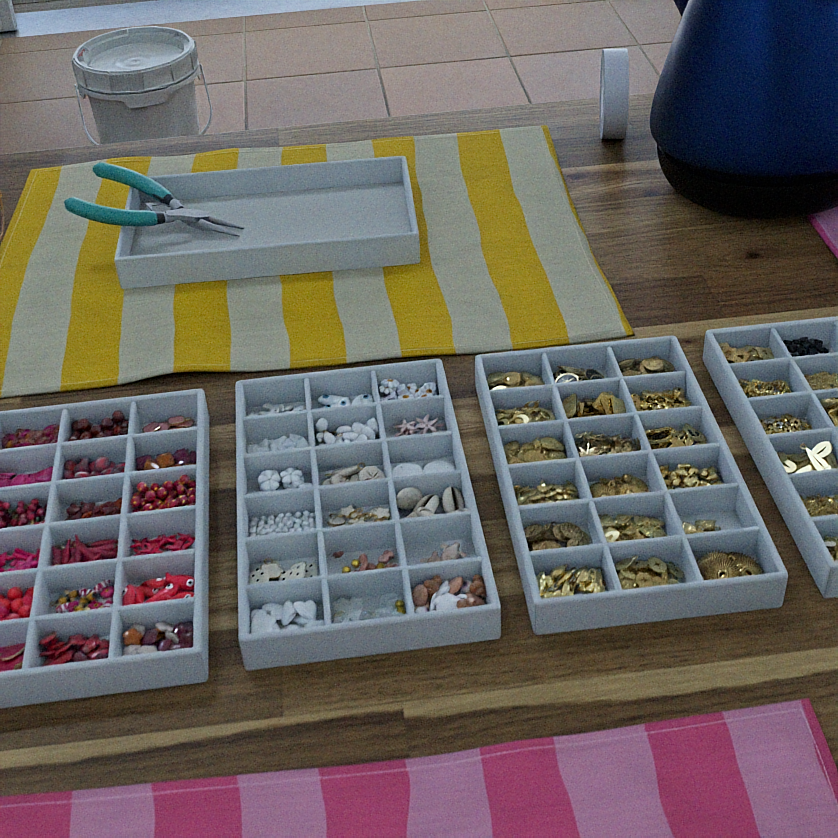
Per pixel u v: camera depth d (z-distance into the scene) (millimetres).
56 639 605
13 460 711
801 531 638
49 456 713
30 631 597
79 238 937
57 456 701
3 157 1057
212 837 524
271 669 599
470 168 997
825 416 698
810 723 556
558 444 704
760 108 842
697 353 787
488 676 590
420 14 3346
